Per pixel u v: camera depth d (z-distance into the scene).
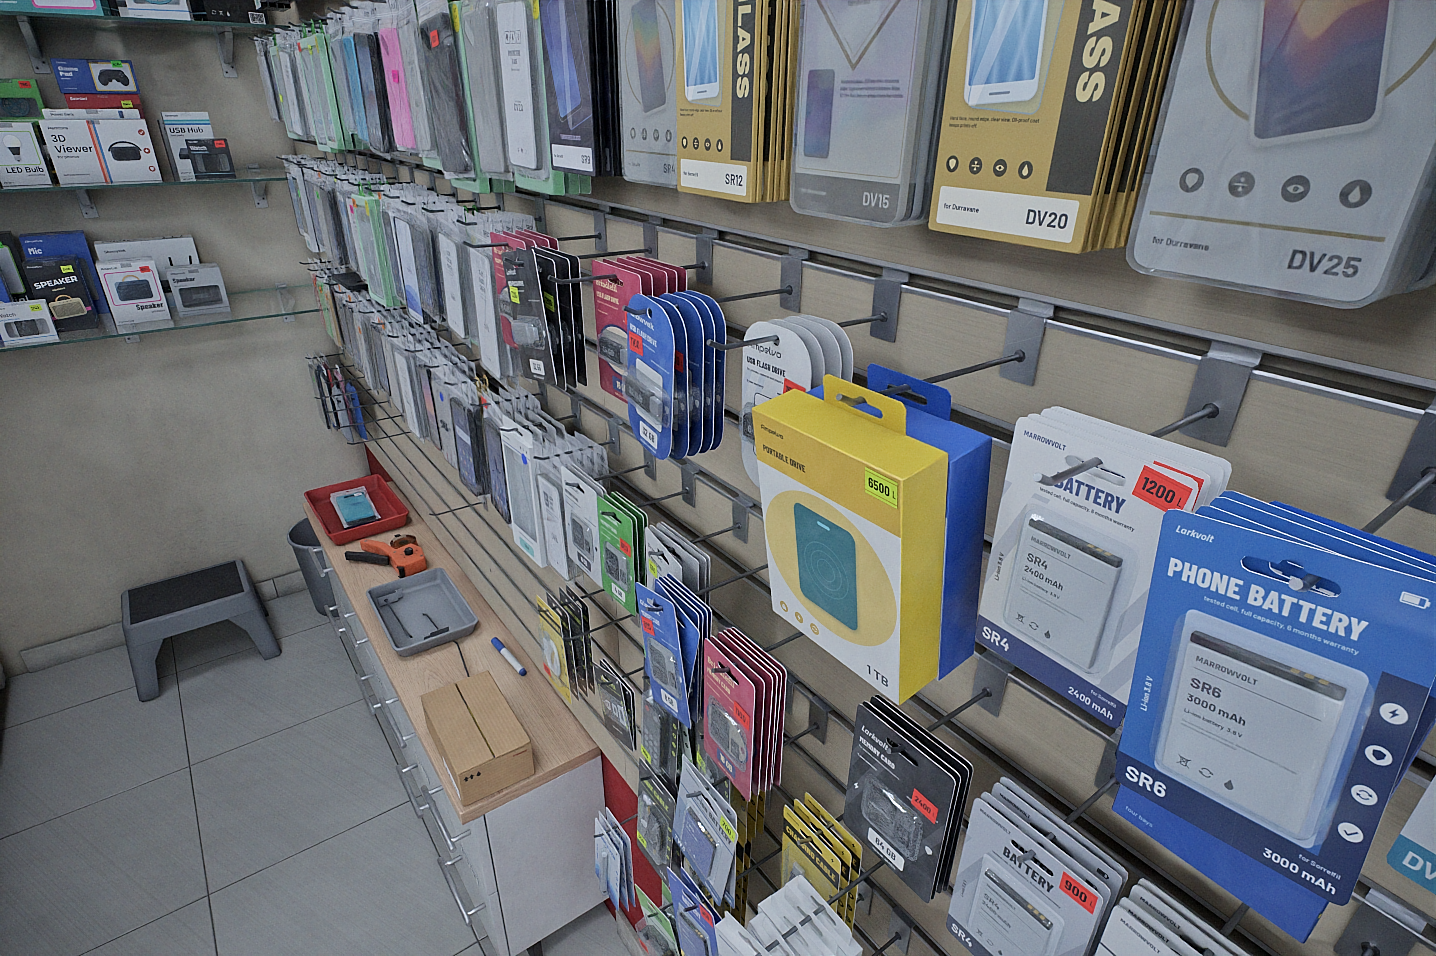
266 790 1.945
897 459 0.371
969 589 0.436
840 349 0.516
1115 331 0.440
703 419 0.608
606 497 0.839
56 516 2.224
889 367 0.576
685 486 0.869
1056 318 0.465
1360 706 0.254
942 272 0.515
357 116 1.253
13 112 1.793
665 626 0.668
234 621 2.303
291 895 1.690
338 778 1.983
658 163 0.605
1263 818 0.291
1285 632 0.266
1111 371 0.439
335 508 2.173
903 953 0.761
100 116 1.754
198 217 2.164
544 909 1.500
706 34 0.503
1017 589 0.388
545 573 1.363
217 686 2.284
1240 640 0.279
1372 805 0.259
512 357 1.048
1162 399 0.420
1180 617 0.294
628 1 0.583
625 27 0.595
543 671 1.533
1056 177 0.353
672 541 0.751
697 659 0.666
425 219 1.092
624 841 1.160
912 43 0.379
